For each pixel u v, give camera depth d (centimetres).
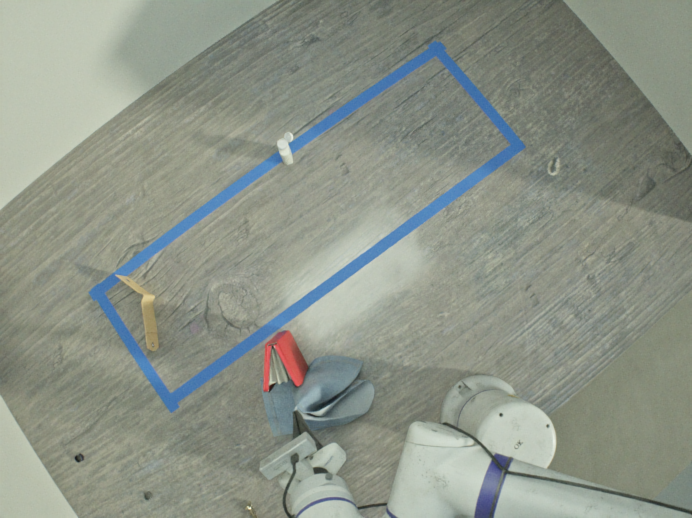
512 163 120.5
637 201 118.8
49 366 117.7
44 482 111.0
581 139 120.9
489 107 122.2
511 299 117.0
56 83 100.2
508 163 120.6
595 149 120.5
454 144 121.4
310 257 119.1
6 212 122.4
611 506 54.6
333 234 119.6
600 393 183.1
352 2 126.3
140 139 123.5
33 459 113.0
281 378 99.6
